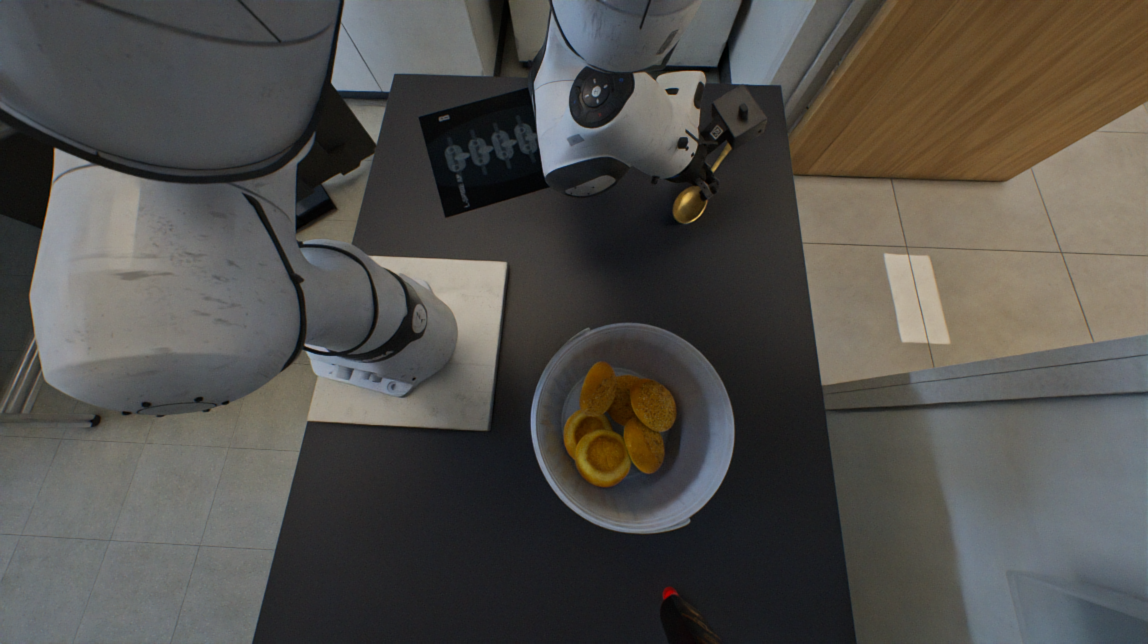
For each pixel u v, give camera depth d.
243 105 0.135
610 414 0.524
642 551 0.495
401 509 0.513
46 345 0.174
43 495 1.224
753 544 0.496
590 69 0.366
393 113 0.710
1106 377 0.400
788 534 0.499
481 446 0.536
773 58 1.205
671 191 0.655
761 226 0.633
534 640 0.468
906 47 1.019
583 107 0.371
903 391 0.651
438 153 0.683
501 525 0.506
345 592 0.485
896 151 1.388
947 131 1.287
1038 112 1.197
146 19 0.103
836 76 1.133
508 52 1.761
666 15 0.224
